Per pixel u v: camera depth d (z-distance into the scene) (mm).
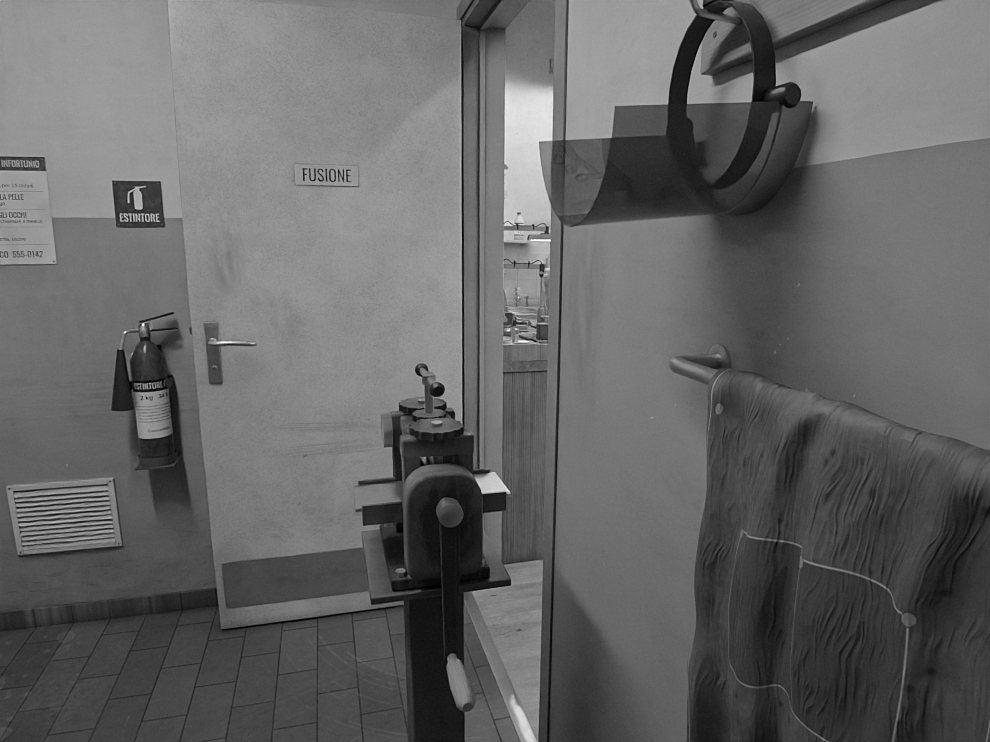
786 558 579
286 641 2156
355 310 2115
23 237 1961
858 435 490
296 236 2018
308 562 2240
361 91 1986
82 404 2108
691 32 731
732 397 646
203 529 2302
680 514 912
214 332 1999
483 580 1066
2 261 1957
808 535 529
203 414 2044
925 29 501
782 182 670
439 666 1141
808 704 545
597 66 1107
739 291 758
